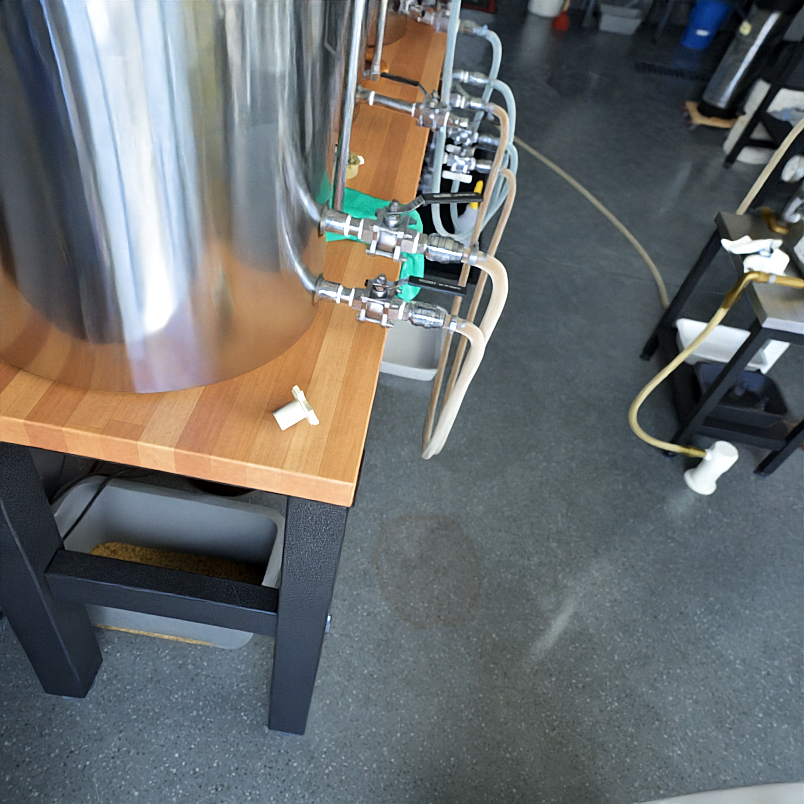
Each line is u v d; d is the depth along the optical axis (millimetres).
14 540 911
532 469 1954
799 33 5145
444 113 1291
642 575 1755
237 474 727
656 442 1936
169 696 1369
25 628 1110
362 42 1244
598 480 1965
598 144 3747
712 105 3975
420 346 2267
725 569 1814
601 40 5104
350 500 736
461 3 5211
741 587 1782
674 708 1523
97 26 487
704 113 4020
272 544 1475
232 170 603
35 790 1246
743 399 2096
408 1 1535
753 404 2086
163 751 1302
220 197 614
